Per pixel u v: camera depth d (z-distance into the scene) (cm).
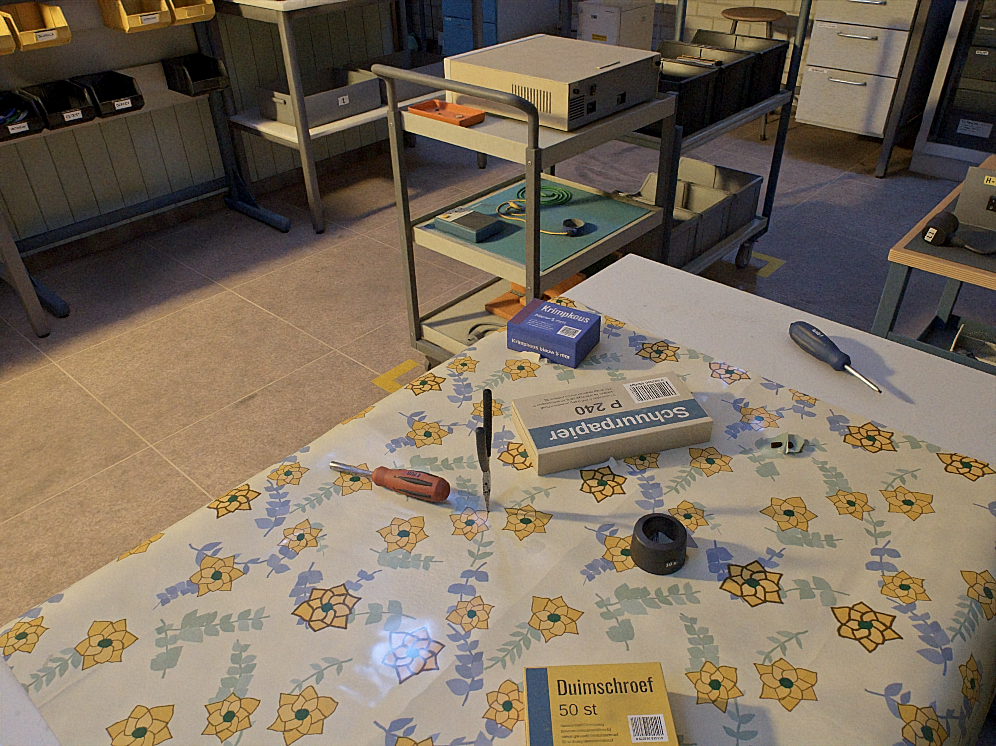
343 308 256.3
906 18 310.1
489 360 98.0
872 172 353.2
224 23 301.7
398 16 356.9
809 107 350.9
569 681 56.7
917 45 313.7
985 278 100.1
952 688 59.9
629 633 64.3
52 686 60.9
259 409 210.7
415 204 329.8
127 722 58.4
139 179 299.1
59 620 65.5
